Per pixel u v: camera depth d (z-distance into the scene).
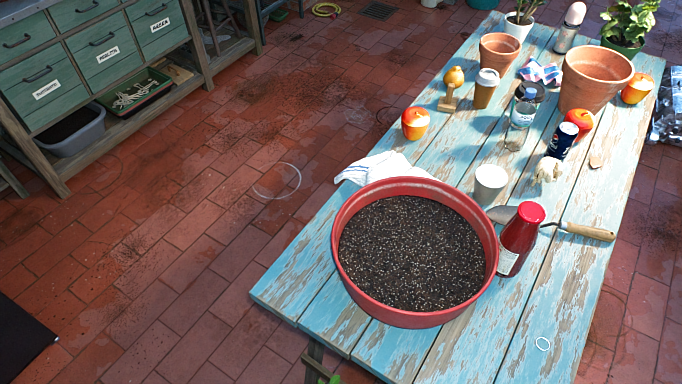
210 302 1.816
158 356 1.671
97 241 2.017
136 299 1.826
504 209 1.145
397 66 2.913
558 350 0.923
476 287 0.920
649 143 2.313
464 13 3.374
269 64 2.937
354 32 3.198
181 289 1.856
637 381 1.600
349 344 0.935
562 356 0.915
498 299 1.001
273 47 3.073
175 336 1.722
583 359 1.654
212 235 2.035
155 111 2.454
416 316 0.824
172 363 1.654
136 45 2.182
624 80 1.244
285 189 2.217
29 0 1.701
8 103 1.849
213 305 1.807
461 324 0.963
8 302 1.449
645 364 1.640
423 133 1.312
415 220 1.036
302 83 2.797
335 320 0.970
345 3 3.486
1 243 2.011
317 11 3.383
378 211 1.055
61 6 1.801
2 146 2.246
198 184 2.242
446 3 3.479
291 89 2.757
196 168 2.315
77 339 1.715
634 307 1.790
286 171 2.298
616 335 1.714
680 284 1.856
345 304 0.995
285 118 2.575
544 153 1.290
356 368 1.640
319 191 2.207
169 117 2.587
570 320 0.967
